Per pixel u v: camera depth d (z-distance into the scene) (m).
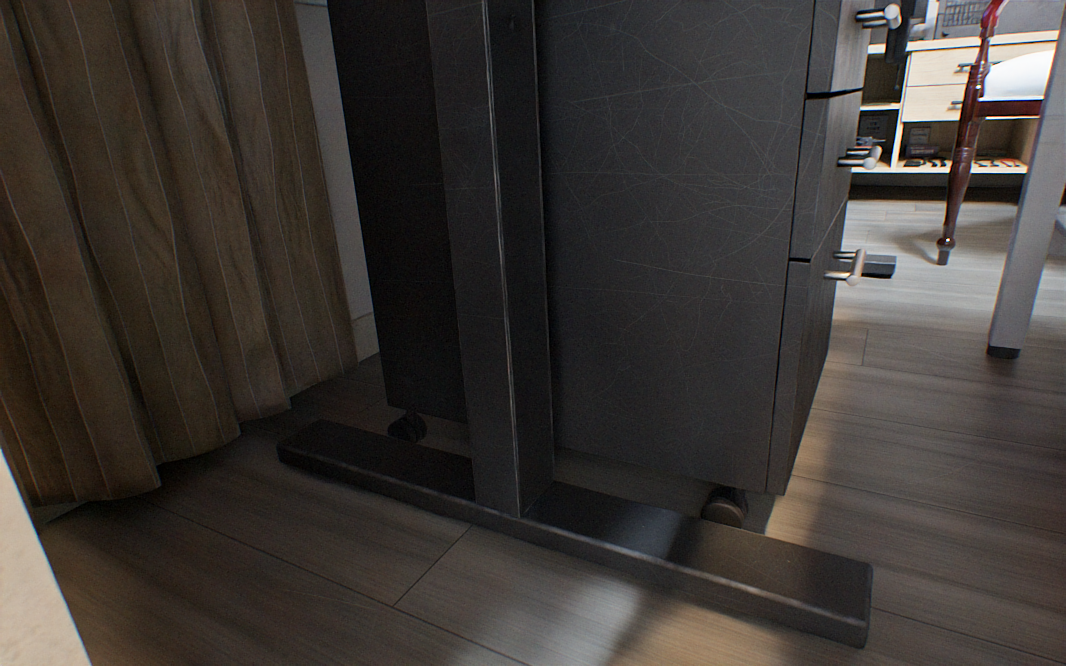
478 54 0.481
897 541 0.638
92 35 0.629
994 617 0.543
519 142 0.536
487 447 0.622
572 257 0.627
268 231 0.893
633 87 0.541
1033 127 2.127
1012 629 0.530
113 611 0.599
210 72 0.745
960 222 2.024
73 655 0.271
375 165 0.707
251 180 0.863
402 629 0.561
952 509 0.681
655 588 0.593
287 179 0.885
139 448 0.708
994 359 1.036
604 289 0.622
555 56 0.565
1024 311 1.000
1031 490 0.706
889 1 2.471
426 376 0.785
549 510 0.646
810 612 0.511
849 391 0.954
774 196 0.517
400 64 0.646
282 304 0.933
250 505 0.751
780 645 0.526
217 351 0.798
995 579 0.584
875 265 1.481
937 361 1.039
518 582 0.609
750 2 0.478
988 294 1.345
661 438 0.651
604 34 0.538
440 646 0.542
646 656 0.522
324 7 1.000
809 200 0.507
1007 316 1.013
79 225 0.628
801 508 0.695
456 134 0.515
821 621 0.509
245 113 0.833
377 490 0.734
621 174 0.573
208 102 0.749
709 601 0.575
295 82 0.862
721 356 0.588
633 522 0.621
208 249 0.796
